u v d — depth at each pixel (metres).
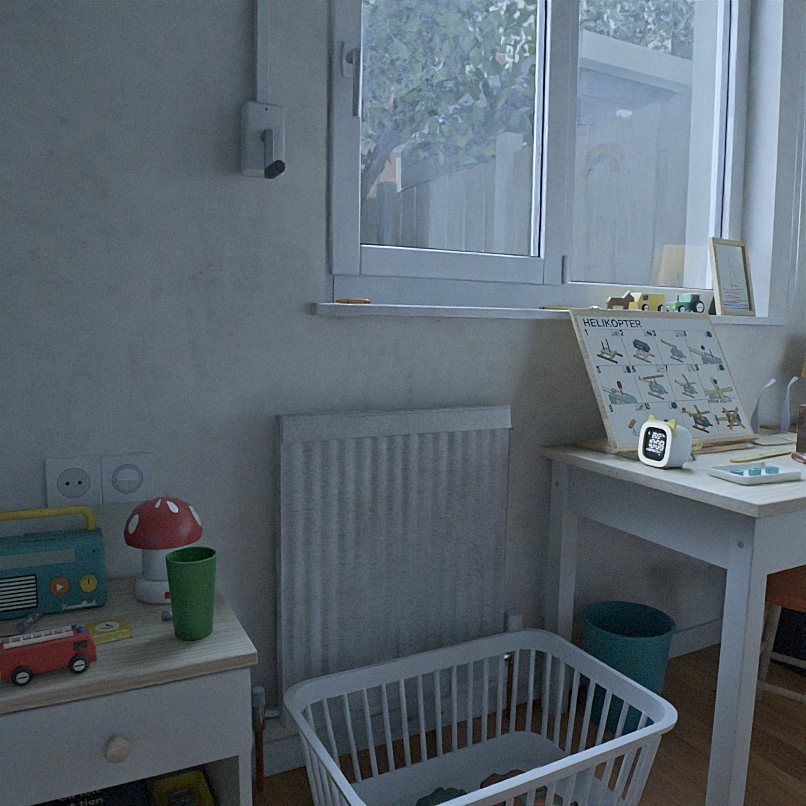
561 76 1.575
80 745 0.822
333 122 1.342
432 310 1.357
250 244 1.216
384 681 1.261
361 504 1.293
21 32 1.020
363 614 1.319
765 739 1.458
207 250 1.183
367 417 1.278
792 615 1.737
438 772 1.303
